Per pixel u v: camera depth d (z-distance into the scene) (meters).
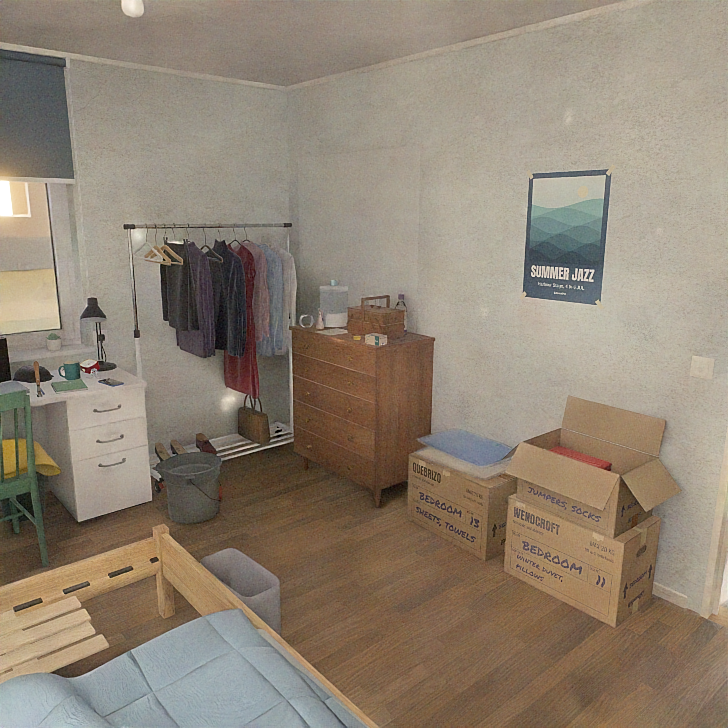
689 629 2.591
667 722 2.117
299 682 1.520
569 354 2.995
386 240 3.845
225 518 3.496
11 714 1.278
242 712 1.388
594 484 2.519
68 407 3.240
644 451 2.719
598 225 2.790
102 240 3.776
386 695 2.226
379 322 3.474
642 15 2.524
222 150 4.169
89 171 3.661
